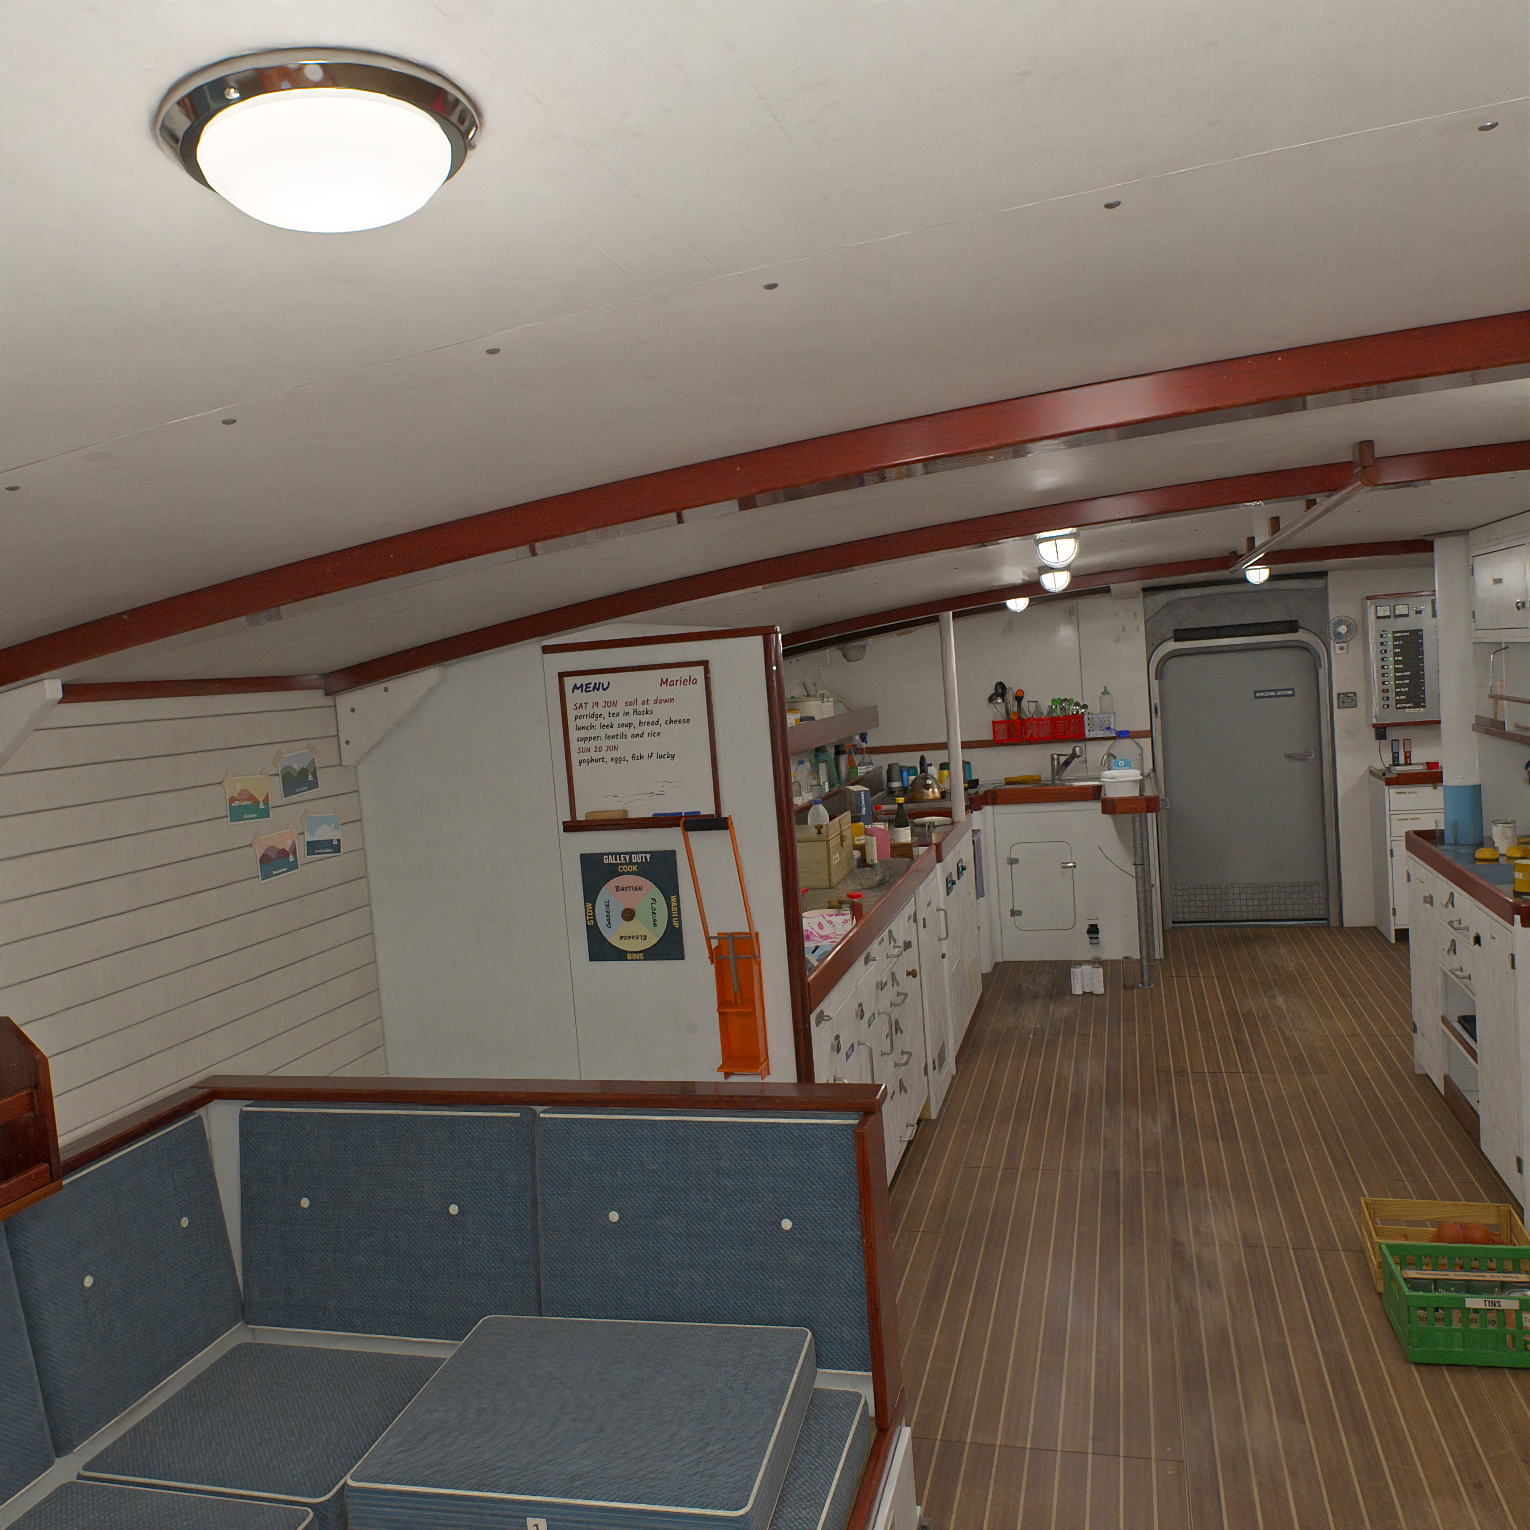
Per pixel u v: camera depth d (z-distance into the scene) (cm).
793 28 60.2
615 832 311.7
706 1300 231.4
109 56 54.3
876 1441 219.1
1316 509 274.2
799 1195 227.2
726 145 71.9
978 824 684.9
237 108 57.3
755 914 303.9
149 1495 207.9
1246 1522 247.5
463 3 54.3
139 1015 253.5
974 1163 432.9
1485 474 245.8
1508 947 353.9
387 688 317.3
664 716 304.9
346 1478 208.9
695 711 302.7
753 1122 230.3
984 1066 534.0
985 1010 617.9
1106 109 73.9
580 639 335.3
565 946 318.1
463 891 324.4
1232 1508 251.8
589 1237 238.0
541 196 75.1
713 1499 180.2
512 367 108.9
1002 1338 320.9
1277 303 123.1
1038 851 703.8
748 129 70.3
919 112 71.0
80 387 95.4
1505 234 108.4
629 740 307.8
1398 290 123.3
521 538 170.8
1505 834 433.2
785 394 133.9
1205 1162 418.8
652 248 86.2
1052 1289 343.5
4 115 57.6
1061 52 66.1
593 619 296.6
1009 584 525.6
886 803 663.6
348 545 176.6
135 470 120.3
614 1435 197.1
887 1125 398.3
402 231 77.1
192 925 269.2
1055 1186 409.2
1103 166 82.6
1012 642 767.5
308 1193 254.9
